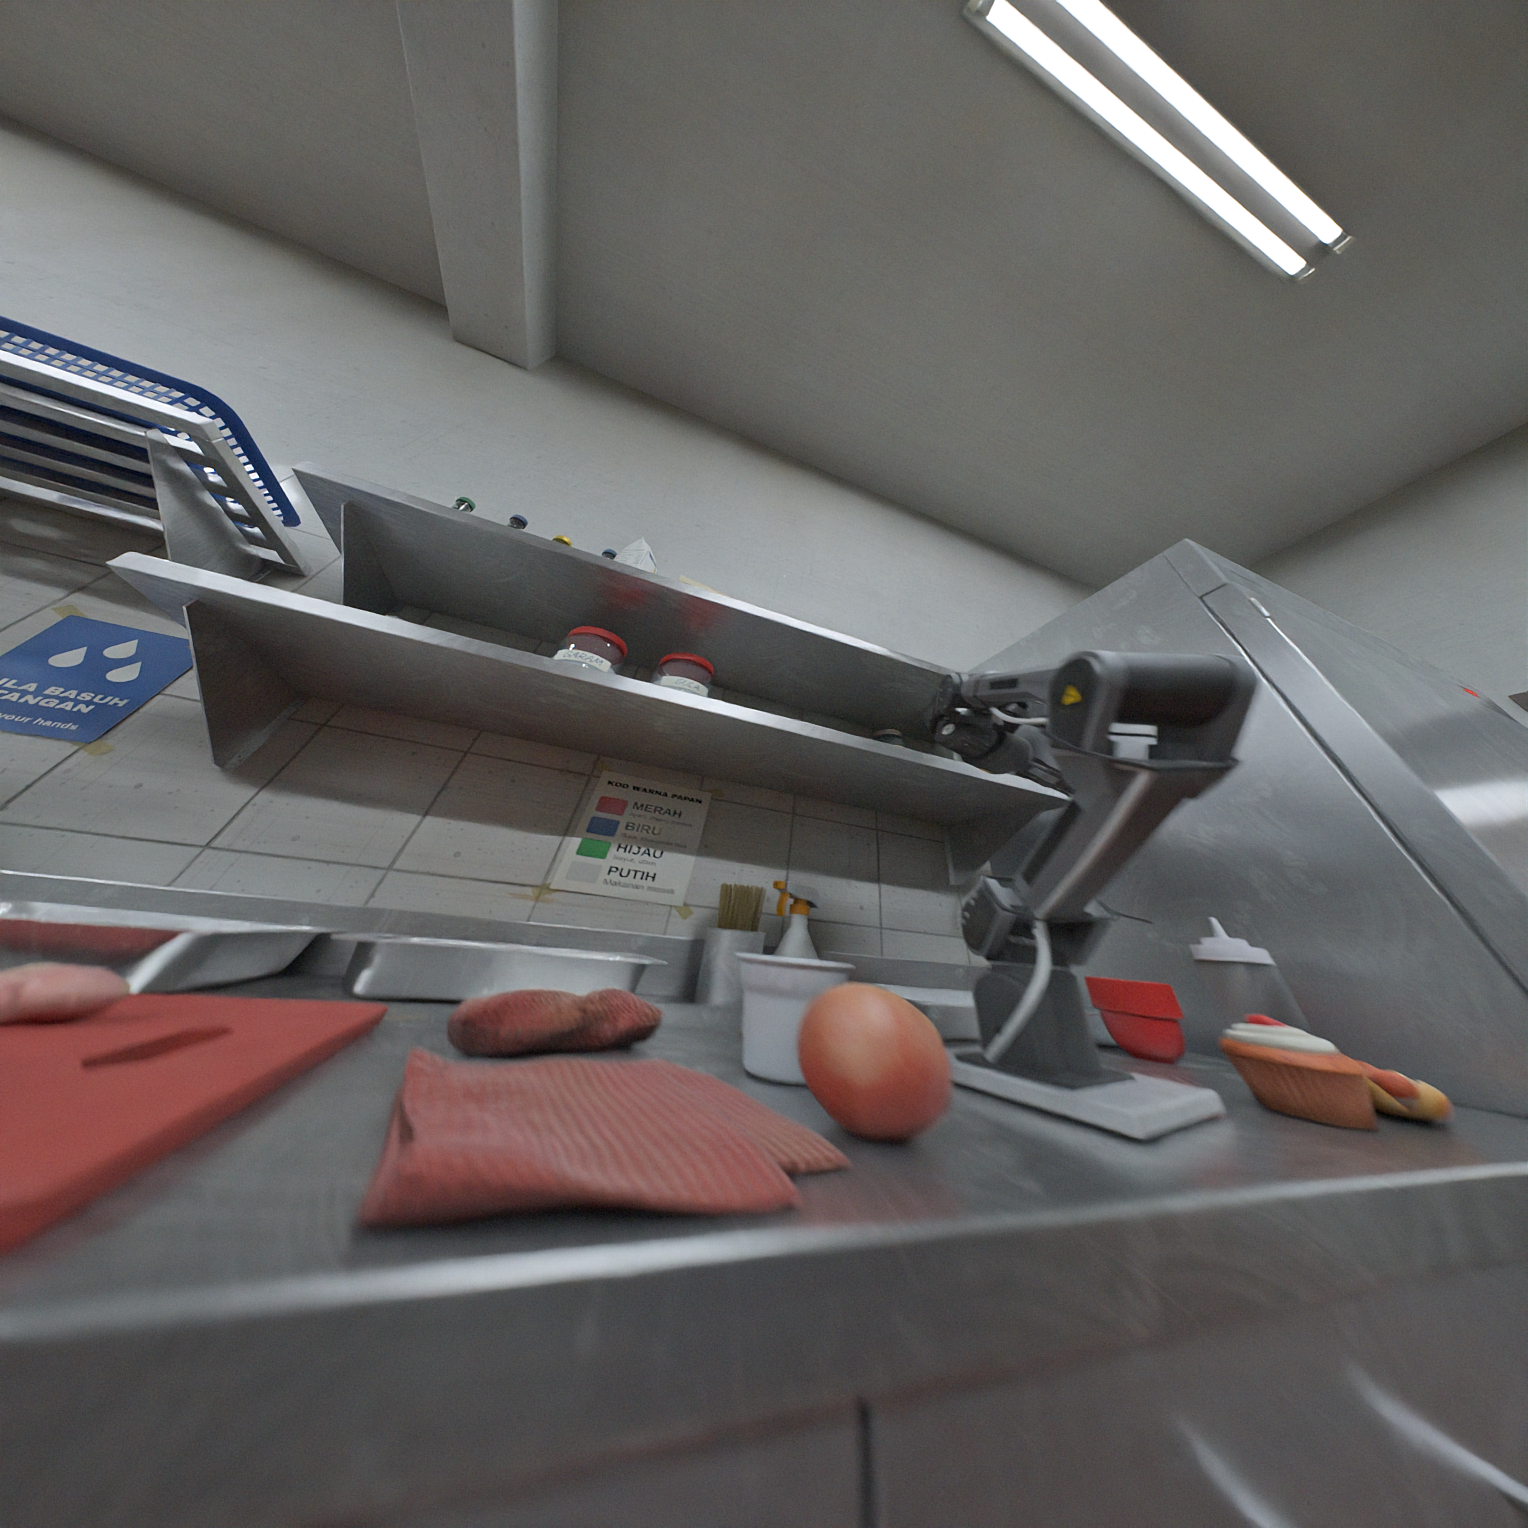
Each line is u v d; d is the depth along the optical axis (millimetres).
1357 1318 189
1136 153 1126
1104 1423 142
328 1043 237
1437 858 491
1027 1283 145
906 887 909
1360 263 1283
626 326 1568
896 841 965
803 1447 118
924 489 2013
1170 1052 484
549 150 1193
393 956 424
